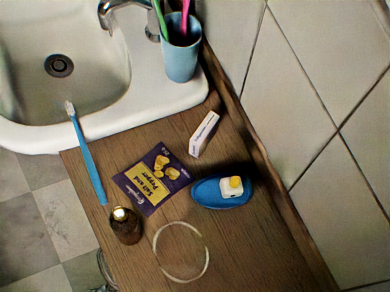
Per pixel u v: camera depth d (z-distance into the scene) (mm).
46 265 1409
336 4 374
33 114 780
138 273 626
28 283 1385
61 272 1411
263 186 700
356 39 368
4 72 790
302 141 538
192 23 620
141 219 649
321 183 537
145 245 639
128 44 695
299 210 638
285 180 640
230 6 569
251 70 591
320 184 540
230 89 681
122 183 649
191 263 644
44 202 1464
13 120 741
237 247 663
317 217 589
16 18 827
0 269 1382
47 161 1505
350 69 392
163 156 669
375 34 345
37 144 623
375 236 471
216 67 688
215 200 645
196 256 648
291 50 474
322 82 442
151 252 638
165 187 651
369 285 536
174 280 632
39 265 1405
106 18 618
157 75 688
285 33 469
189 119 710
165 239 647
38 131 628
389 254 461
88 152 633
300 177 591
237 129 714
